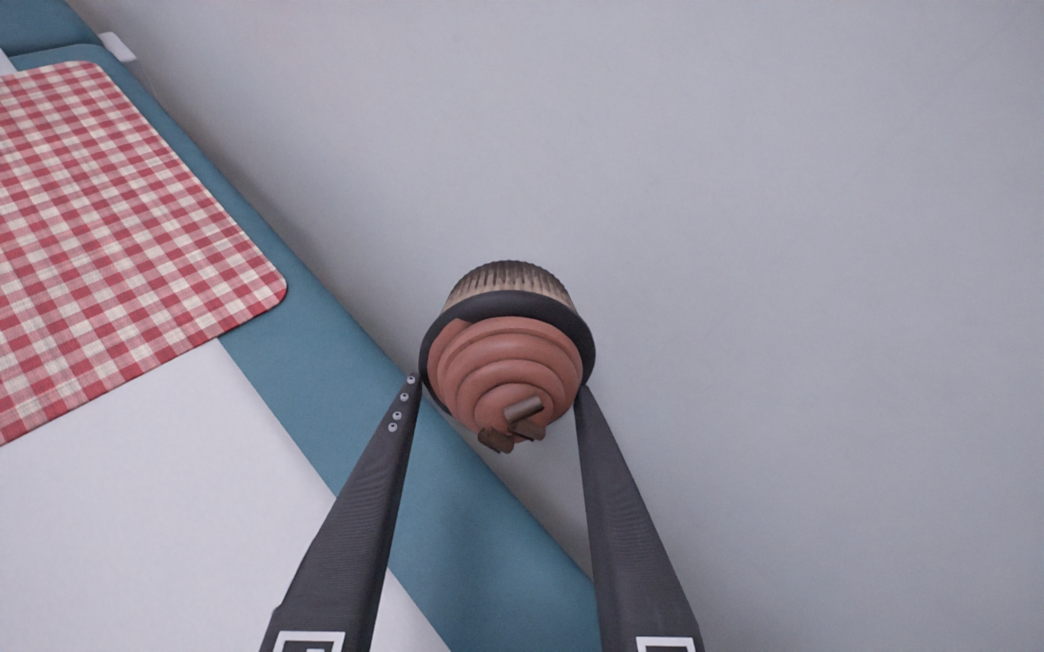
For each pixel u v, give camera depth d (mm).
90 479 226
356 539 123
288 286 304
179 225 316
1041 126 95
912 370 138
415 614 214
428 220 305
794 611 243
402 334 470
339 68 284
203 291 290
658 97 150
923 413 143
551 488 399
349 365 279
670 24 136
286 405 260
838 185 127
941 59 101
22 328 261
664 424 238
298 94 346
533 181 213
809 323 154
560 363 160
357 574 116
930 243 119
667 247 179
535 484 422
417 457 255
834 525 192
